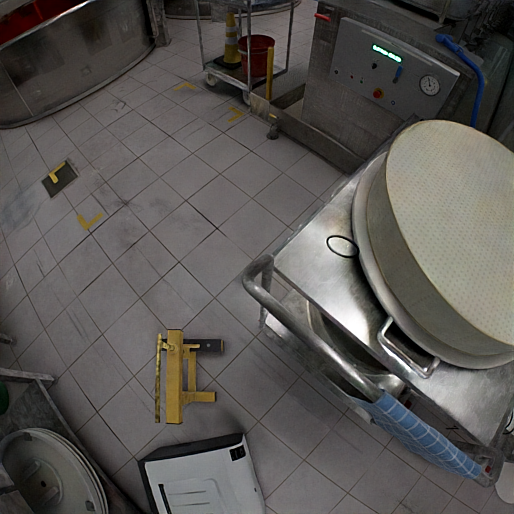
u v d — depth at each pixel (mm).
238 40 1831
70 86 2062
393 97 1184
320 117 1689
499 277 430
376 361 1091
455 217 484
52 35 1557
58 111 2180
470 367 477
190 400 1100
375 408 412
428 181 519
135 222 1637
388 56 1039
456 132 606
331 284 590
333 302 573
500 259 447
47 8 2447
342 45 1154
